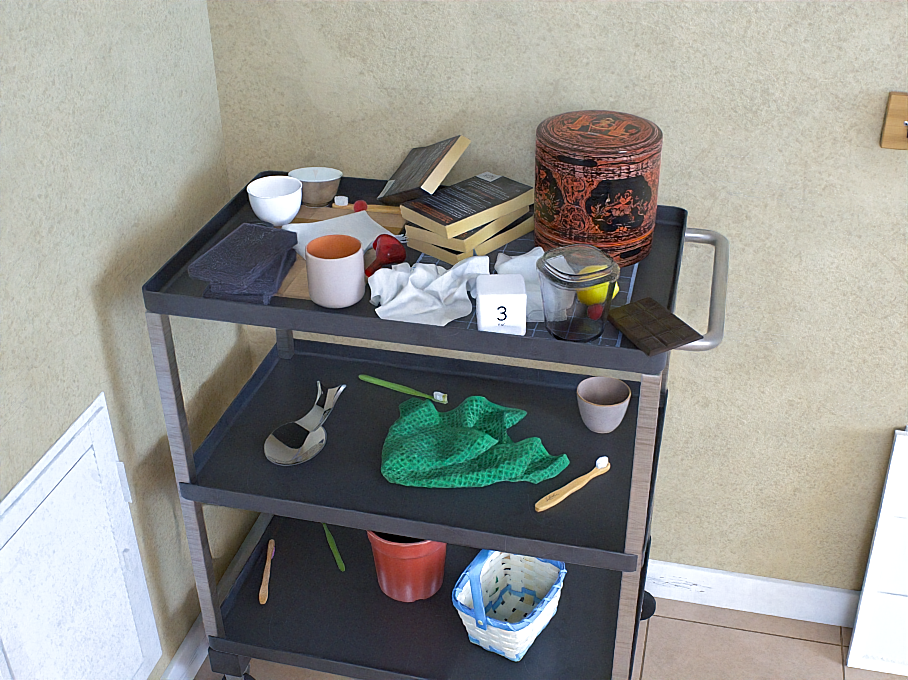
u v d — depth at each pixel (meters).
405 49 1.738
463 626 1.901
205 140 1.839
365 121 1.821
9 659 1.431
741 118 1.659
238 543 2.193
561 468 1.728
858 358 1.817
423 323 1.463
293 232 1.585
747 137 1.672
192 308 1.485
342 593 1.974
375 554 1.923
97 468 1.605
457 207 1.628
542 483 1.705
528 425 1.839
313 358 2.030
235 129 1.890
